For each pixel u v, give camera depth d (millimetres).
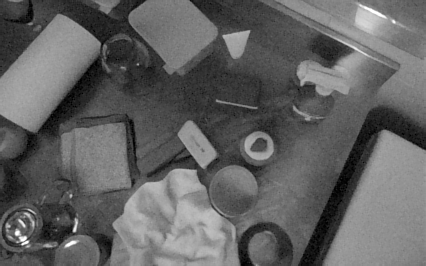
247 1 843
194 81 846
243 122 809
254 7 849
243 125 807
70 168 739
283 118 813
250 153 719
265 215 736
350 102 827
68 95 833
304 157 780
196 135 755
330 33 781
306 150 786
